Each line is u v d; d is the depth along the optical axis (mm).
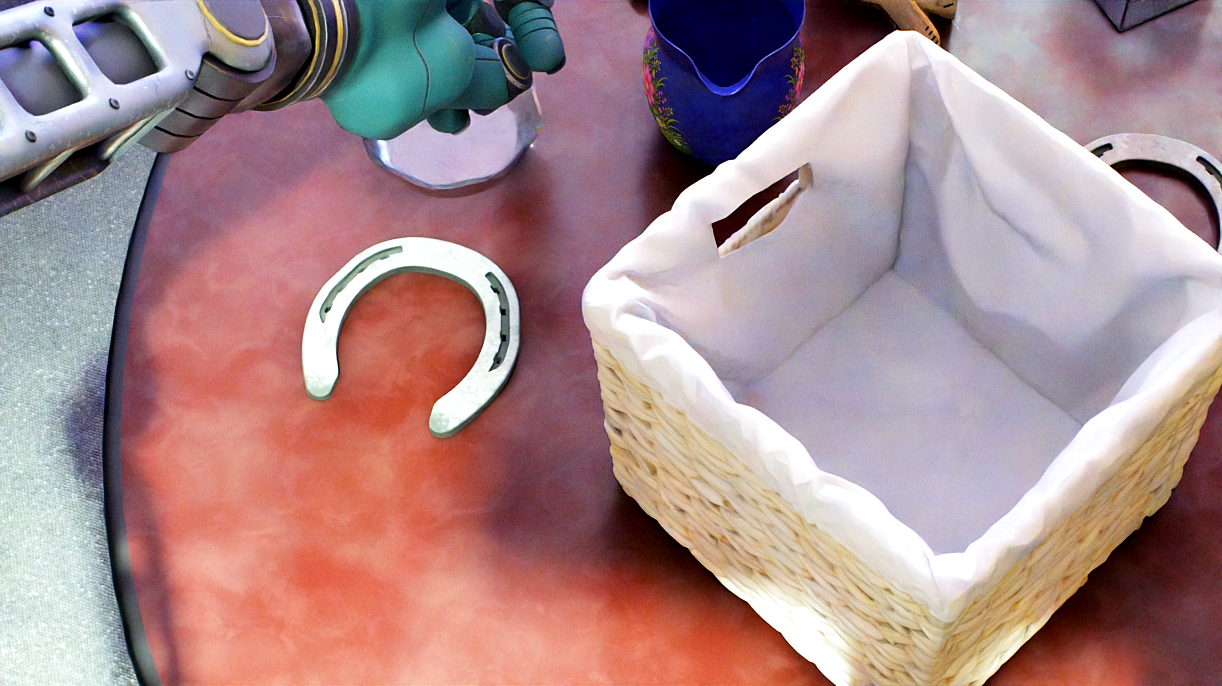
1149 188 1558
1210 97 1595
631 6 1622
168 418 1463
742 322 1378
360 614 1403
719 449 1277
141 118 1074
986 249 1408
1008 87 1595
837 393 1466
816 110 1325
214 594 1407
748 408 1230
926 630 1231
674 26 1544
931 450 1445
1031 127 1322
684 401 1254
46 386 2090
